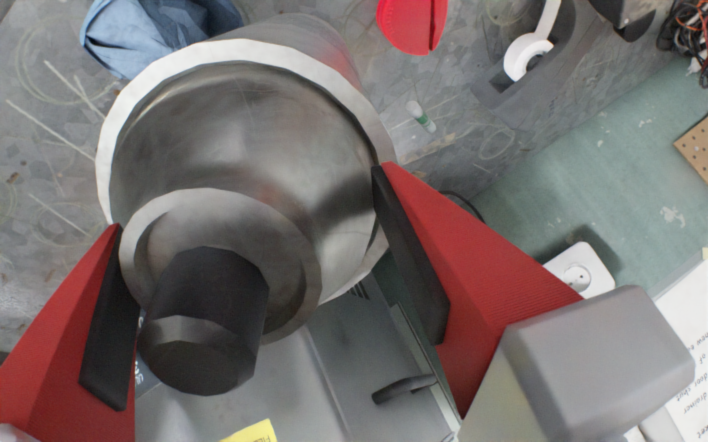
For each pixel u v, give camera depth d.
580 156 0.554
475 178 0.569
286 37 0.073
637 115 0.522
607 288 0.454
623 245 0.492
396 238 0.059
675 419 0.392
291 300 0.065
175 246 0.057
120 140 0.067
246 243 0.057
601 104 0.535
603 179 0.528
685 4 0.362
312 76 0.063
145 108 0.061
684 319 0.422
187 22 0.190
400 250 0.058
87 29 0.161
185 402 0.322
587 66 0.434
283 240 0.057
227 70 0.060
